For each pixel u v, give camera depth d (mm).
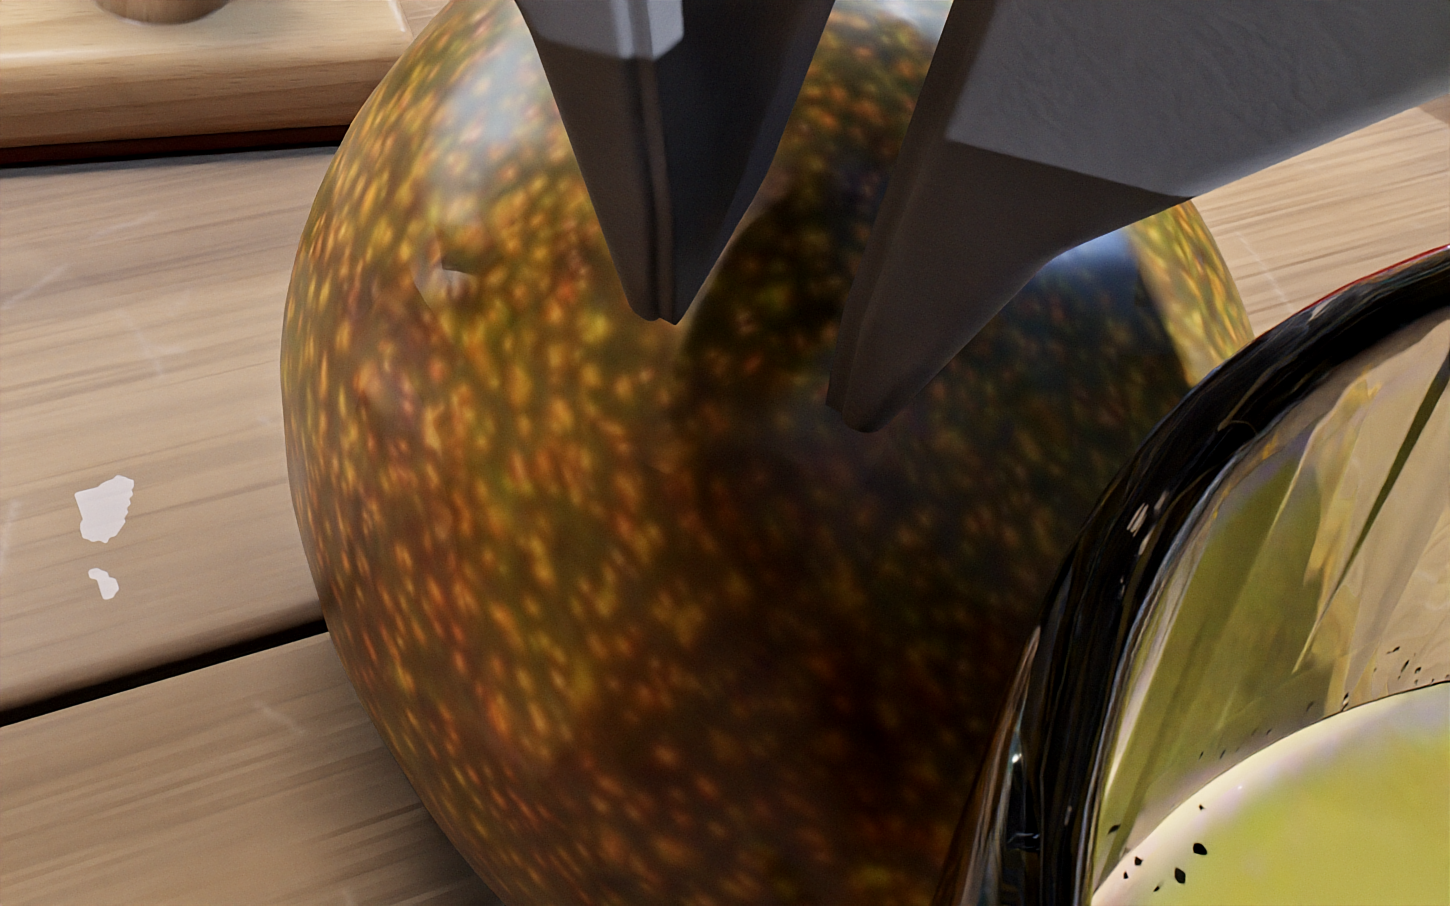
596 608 107
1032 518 105
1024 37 59
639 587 106
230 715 158
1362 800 66
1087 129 61
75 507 176
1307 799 65
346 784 153
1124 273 112
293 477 134
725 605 103
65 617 165
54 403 187
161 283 205
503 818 114
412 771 124
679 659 104
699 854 106
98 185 219
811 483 103
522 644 109
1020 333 108
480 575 111
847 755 102
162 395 190
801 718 103
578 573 107
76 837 147
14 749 153
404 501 116
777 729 103
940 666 102
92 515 175
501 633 110
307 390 128
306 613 168
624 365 108
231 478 181
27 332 196
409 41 223
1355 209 237
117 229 212
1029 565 104
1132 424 109
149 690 159
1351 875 63
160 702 158
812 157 111
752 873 105
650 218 89
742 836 104
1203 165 59
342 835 149
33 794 150
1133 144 61
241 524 176
